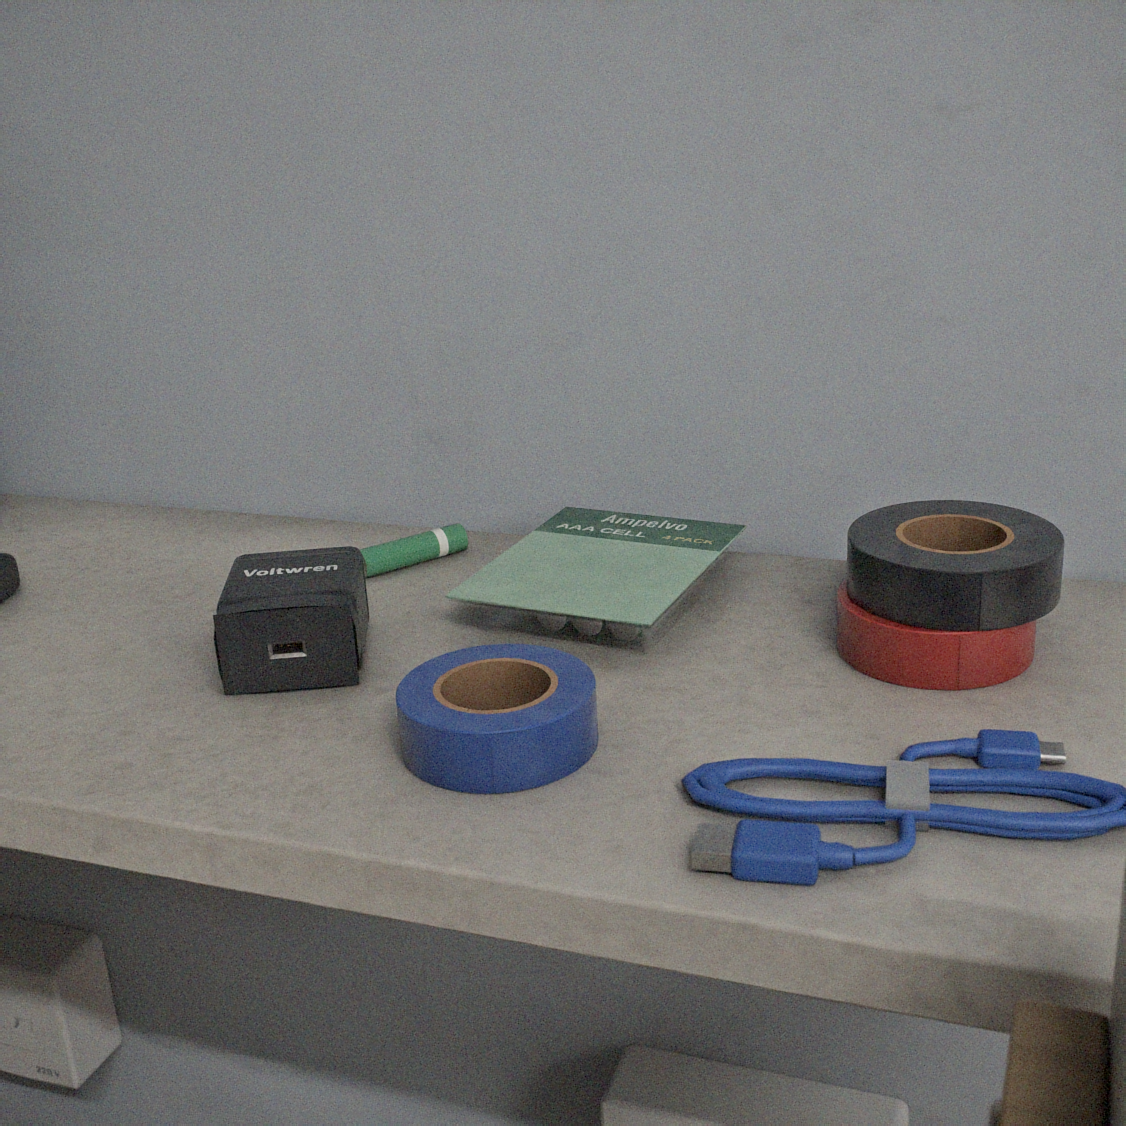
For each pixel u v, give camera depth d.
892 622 0.408
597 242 0.497
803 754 0.376
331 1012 0.680
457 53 0.490
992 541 0.429
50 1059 0.711
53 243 0.578
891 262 0.464
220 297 0.559
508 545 0.535
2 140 0.568
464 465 0.548
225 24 0.517
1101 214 0.437
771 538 0.514
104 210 0.563
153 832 0.364
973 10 0.429
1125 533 0.469
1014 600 0.397
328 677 0.427
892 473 0.489
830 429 0.492
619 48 0.470
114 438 0.602
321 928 0.663
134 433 0.598
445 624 0.469
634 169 0.483
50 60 0.548
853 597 0.423
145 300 0.572
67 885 0.714
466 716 0.367
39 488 0.627
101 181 0.559
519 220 0.504
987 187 0.446
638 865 0.331
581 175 0.490
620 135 0.481
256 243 0.545
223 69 0.523
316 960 0.671
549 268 0.507
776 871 0.319
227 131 0.532
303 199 0.531
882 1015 0.571
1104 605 0.455
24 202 0.575
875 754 0.374
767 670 0.424
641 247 0.492
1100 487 0.467
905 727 0.387
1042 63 0.428
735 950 0.313
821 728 0.389
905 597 0.403
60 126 0.557
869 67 0.445
